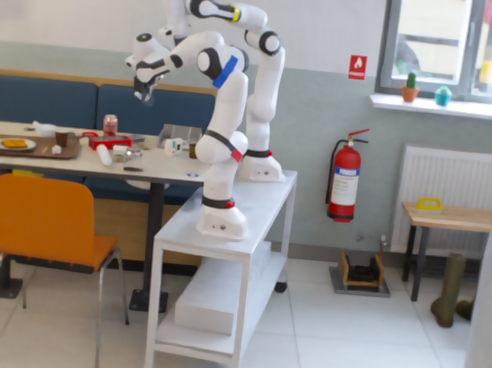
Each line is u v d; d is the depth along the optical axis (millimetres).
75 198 3459
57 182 3439
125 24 4779
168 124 4878
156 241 3443
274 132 4961
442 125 4960
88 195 3444
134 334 4072
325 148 4991
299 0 4752
